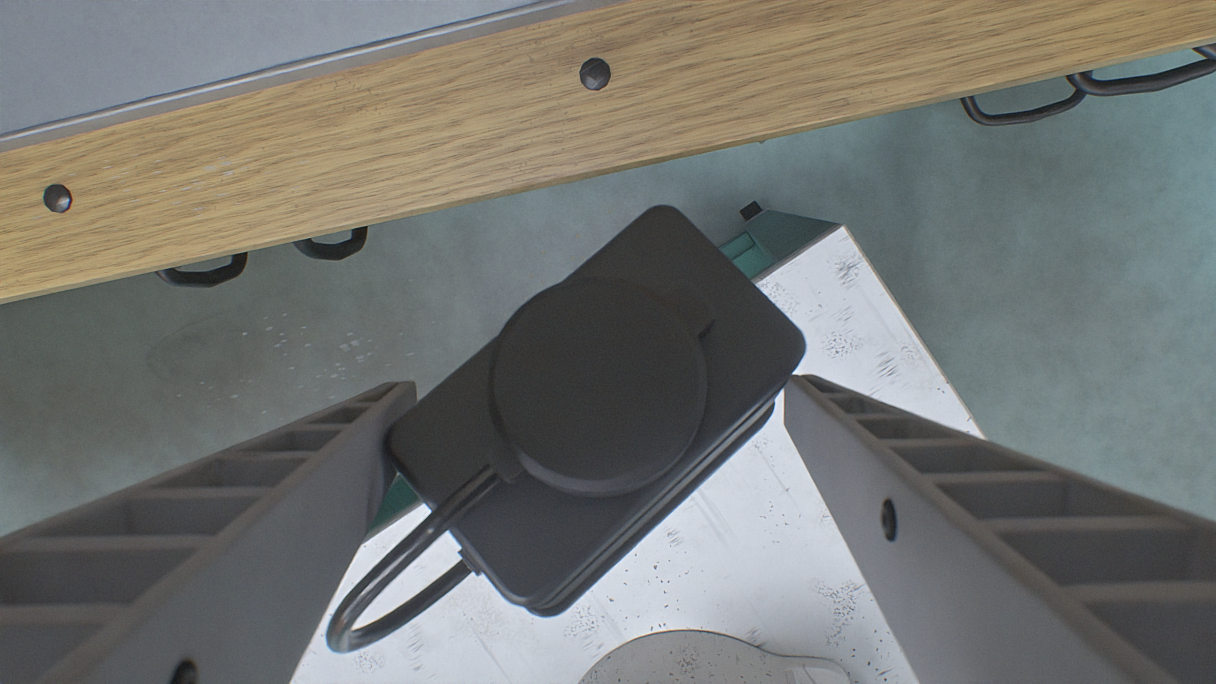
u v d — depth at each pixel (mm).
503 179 399
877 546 80
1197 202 1106
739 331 104
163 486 76
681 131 386
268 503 69
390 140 402
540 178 397
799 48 376
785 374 103
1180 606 50
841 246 433
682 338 98
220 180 414
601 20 384
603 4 373
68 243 428
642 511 101
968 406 1175
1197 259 1116
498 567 97
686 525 463
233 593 61
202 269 1274
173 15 403
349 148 405
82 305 1304
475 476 95
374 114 401
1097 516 70
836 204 1158
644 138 389
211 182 415
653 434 95
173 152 415
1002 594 55
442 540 480
